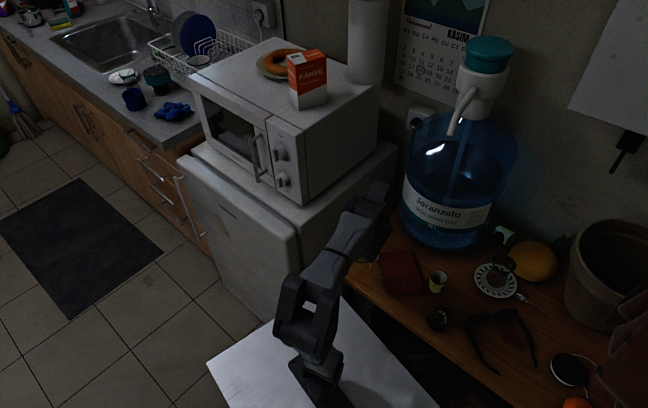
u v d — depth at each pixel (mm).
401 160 1464
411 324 1039
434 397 1616
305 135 1022
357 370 991
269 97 1114
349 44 1095
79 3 2164
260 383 975
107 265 2097
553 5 873
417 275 1125
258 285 1530
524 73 995
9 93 2820
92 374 1713
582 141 992
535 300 1078
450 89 1157
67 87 1965
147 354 1767
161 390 1660
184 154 1426
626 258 1022
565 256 1173
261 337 1056
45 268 2094
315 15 1355
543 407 895
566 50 905
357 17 1019
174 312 1905
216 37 1705
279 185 1131
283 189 1196
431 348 1303
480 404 1184
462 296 1091
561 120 998
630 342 648
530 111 1039
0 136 2710
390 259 1164
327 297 609
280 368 999
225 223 1381
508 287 1095
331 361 823
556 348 986
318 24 1369
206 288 1991
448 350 990
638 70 727
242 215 1225
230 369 1000
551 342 997
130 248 2169
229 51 1772
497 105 1091
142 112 1457
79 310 1921
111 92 1557
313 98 1059
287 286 628
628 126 788
